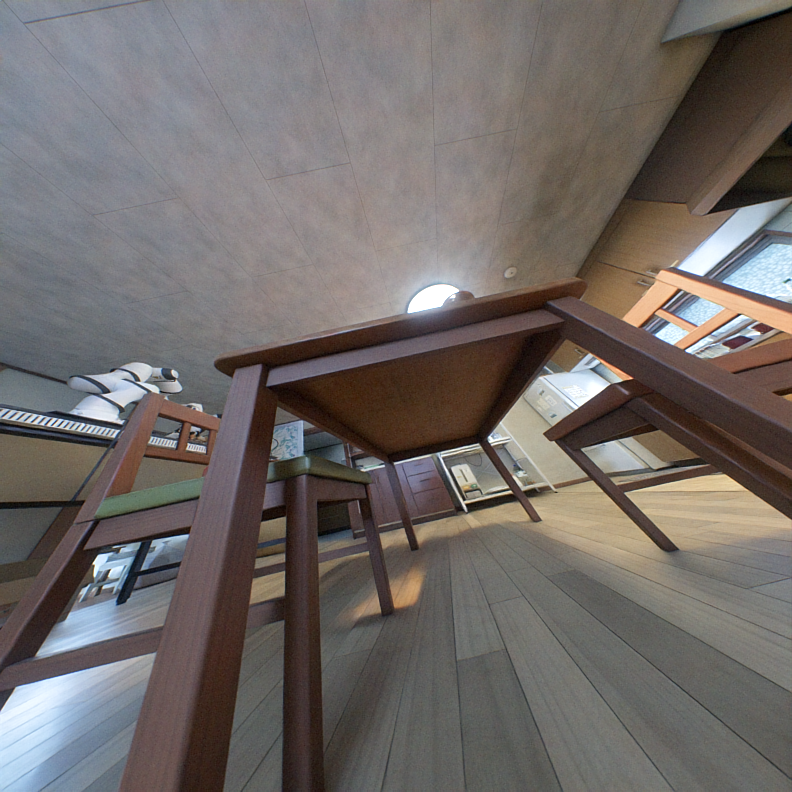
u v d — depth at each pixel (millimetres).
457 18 800
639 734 177
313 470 359
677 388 276
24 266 1167
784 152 1064
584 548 578
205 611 176
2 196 947
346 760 207
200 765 137
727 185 979
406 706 248
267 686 332
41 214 1016
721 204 1143
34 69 729
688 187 1212
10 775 278
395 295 1807
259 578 1185
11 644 249
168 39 730
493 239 1558
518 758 179
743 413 231
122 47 726
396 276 1658
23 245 1095
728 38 947
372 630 419
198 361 2004
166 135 895
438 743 203
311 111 916
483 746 193
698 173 1163
